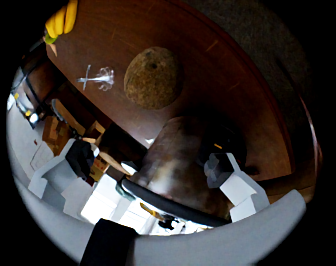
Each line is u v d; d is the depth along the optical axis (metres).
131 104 0.375
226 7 0.256
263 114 0.190
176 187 0.164
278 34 0.208
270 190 0.360
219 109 0.242
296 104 0.360
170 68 0.145
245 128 0.240
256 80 0.157
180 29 0.152
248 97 0.187
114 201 2.426
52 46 0.285
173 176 0.176
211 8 0.292
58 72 0.913
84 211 1.926
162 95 0.167
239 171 0.060
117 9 0.141
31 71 0.481
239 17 0.266
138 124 0.450
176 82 0.161
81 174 0.056
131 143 1.854
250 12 0.216
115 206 2.386
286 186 0.286
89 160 0.063
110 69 0.292
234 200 0.059
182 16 0.130
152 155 0.229
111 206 2.335
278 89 0.396
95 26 0.186
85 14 0.152
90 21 0.173
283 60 0.281
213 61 0.173
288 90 0.354
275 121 0.181
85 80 0.341
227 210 0.160
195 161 0.187
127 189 0.186
